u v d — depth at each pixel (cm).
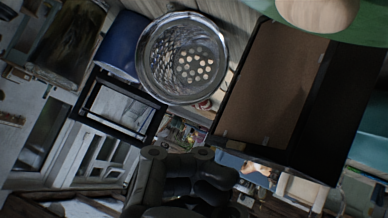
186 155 20.7
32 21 322.4
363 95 21.3
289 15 11.6
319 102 20.5
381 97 35.8
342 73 21.0
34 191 420.2
